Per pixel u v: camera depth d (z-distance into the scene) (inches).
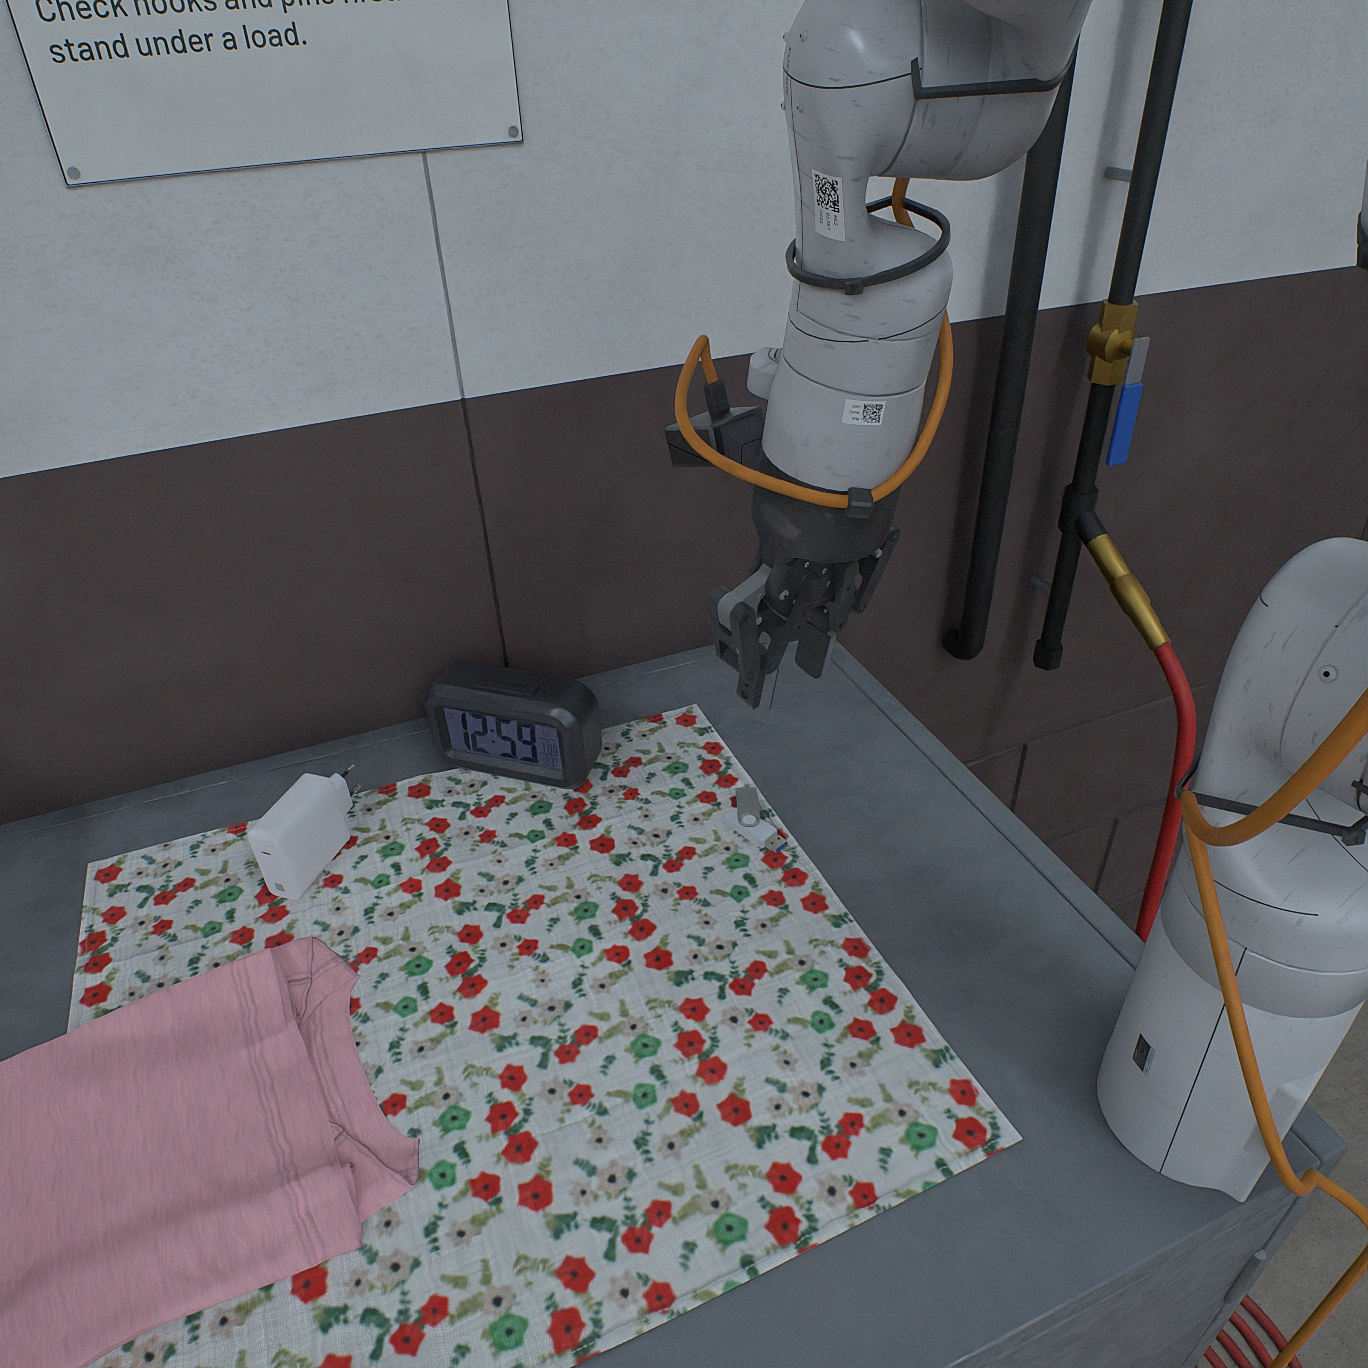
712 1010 23.08
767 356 20.49
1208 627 48.03
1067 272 33.81
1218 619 48.01
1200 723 52.12
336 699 31.62
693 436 19.00
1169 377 38.26
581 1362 17.04
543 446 29.83
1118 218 33.44
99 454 25.17
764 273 29.62
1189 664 49.05
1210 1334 24.57
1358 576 13.42
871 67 13.42
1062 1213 18.88
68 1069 21.57
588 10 24.15
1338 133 35.14
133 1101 21.04
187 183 22.84
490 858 27.45
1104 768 50.75
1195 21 30.59
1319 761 9.59
